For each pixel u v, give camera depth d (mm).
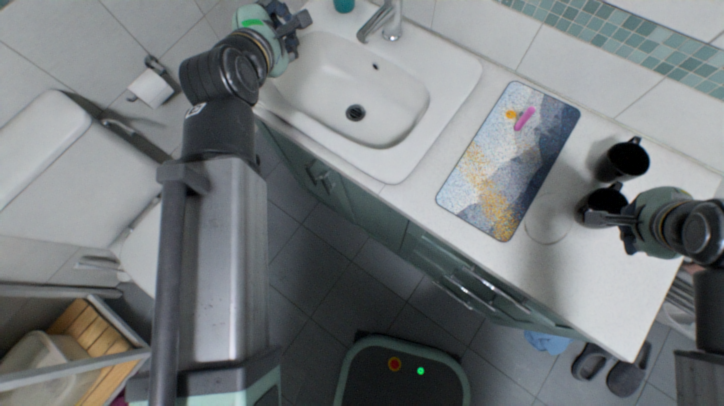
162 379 190
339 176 884
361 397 1115
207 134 273
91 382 1225
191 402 212
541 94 748
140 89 1027
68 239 1027
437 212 683
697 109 599
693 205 297
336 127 883
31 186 848
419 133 715
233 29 382
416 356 1142
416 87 787
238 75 300
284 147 1049
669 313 1252
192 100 307
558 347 1289
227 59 293
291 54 471
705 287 250
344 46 842
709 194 657
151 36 1049
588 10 575
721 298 238
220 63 289
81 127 858
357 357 1154
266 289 294
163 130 1284
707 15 486
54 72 896
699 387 241
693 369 247
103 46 956
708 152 651
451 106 730
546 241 650
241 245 250
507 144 716
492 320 1264
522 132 723
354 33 811
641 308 602
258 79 347
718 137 616
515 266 639
